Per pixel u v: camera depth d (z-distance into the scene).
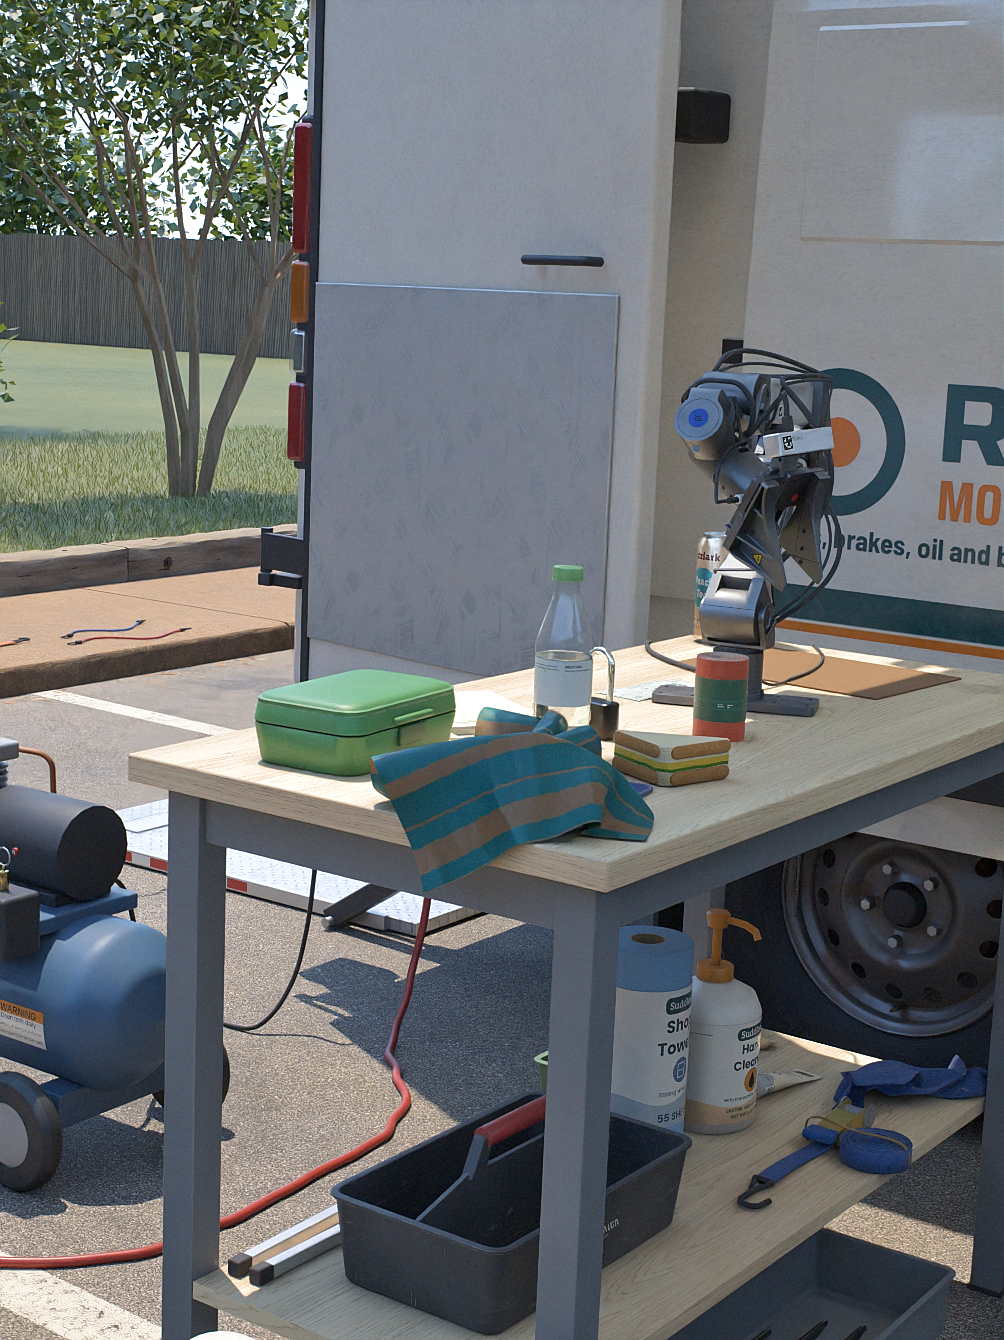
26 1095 3.104
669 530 3.624
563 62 3.361
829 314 3.329
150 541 8.906
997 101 3.143
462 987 4.157
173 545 8.915
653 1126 2.510
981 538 3.224
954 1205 3.244
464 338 3.567
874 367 3.293
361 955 4.328
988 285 3.174
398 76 3.629
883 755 2.358
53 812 3.259
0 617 7.697
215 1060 2.285
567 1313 2.002
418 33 3.584
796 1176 2.641
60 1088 3.208
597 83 3.315
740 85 3.468
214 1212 2.318
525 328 3.465
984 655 3.243
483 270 3.531
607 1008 1.968
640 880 2.005
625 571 3.375
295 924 4.518
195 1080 2.263
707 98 3.389
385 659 3.800
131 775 2.218
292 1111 3.504
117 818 3.309
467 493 3.599
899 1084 2.830
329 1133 3.420
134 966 3.180
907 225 3.238
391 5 3.624
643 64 3.246
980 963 3.463
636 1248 2.424
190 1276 2.302
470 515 3.599
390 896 4.415
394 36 3.626
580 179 3.360
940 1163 3.401
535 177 3.428
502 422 3.524
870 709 2.620
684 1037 2.648
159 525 10.458
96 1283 2.882
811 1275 2.942
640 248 3.287
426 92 3.585
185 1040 2.262
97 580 8.582
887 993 3.579
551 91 3.385
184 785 2.174
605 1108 1.991
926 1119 2.843
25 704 6.671
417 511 3.691
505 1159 2.359
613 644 3.408
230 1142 3.369
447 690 2.273
